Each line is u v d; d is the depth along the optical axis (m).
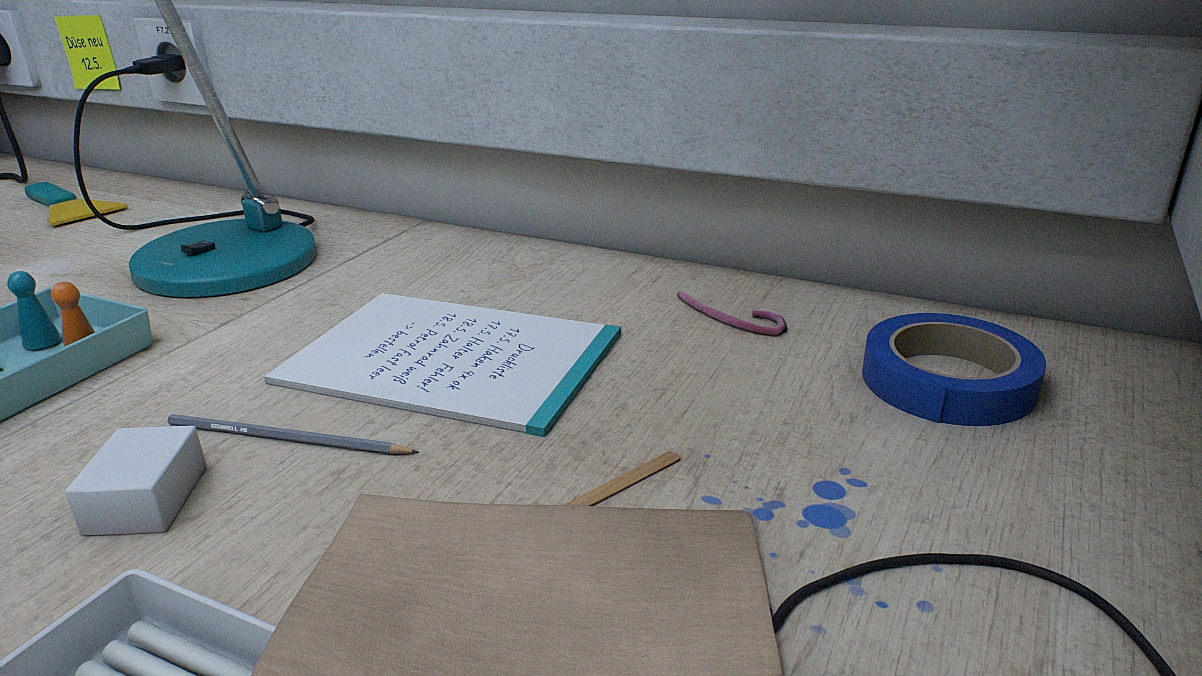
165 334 0.665
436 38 0.734
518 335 0.640
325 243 0.838
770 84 0.628
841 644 0.379
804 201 0.716
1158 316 0.636
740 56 0.629
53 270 0.787
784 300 0.703
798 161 0.643
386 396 0.564
